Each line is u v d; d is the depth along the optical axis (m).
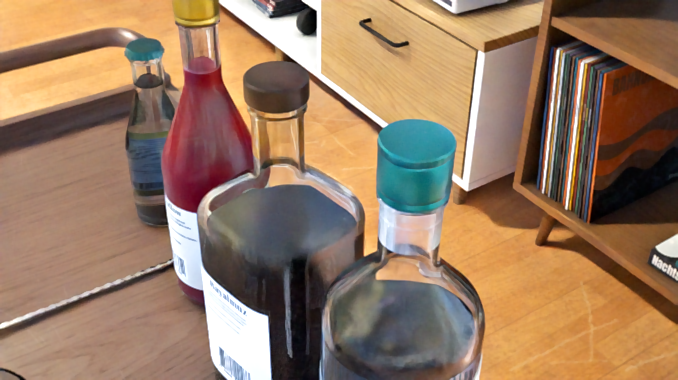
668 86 1.584
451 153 0.341
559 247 1.809
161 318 0.638
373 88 1.983
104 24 2.691
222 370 0.552
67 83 2.374
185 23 0.525
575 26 1.468
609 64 1.494
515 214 1.903
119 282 0.664
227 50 2.551
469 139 1.736
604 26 1.469
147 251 0.702
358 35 1.963
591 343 1.581
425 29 1.735
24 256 0.695
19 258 0.693
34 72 2.425
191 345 0.616
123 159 0.813
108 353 0.609
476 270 1.746
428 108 1.818
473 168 1.773
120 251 0.701
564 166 1.633
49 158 0.813
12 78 2.394
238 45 2.580
